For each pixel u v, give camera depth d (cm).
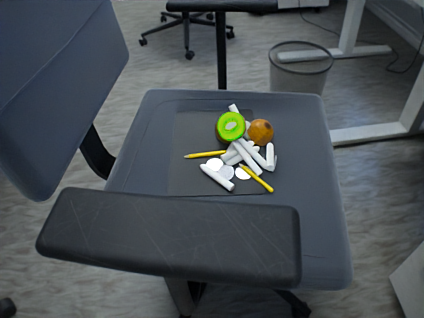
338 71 163.0
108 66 62.2
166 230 28.0
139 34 210.0
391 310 78.2
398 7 188.2
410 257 69.2
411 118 118.9
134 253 26.6
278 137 65.4
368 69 163.1
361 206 103.8
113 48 64.3
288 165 59.8
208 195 55.9
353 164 117.3
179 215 29.1
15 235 104.4
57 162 46.2
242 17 218.5
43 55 43.6
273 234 27.0
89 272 93.9
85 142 63.2
